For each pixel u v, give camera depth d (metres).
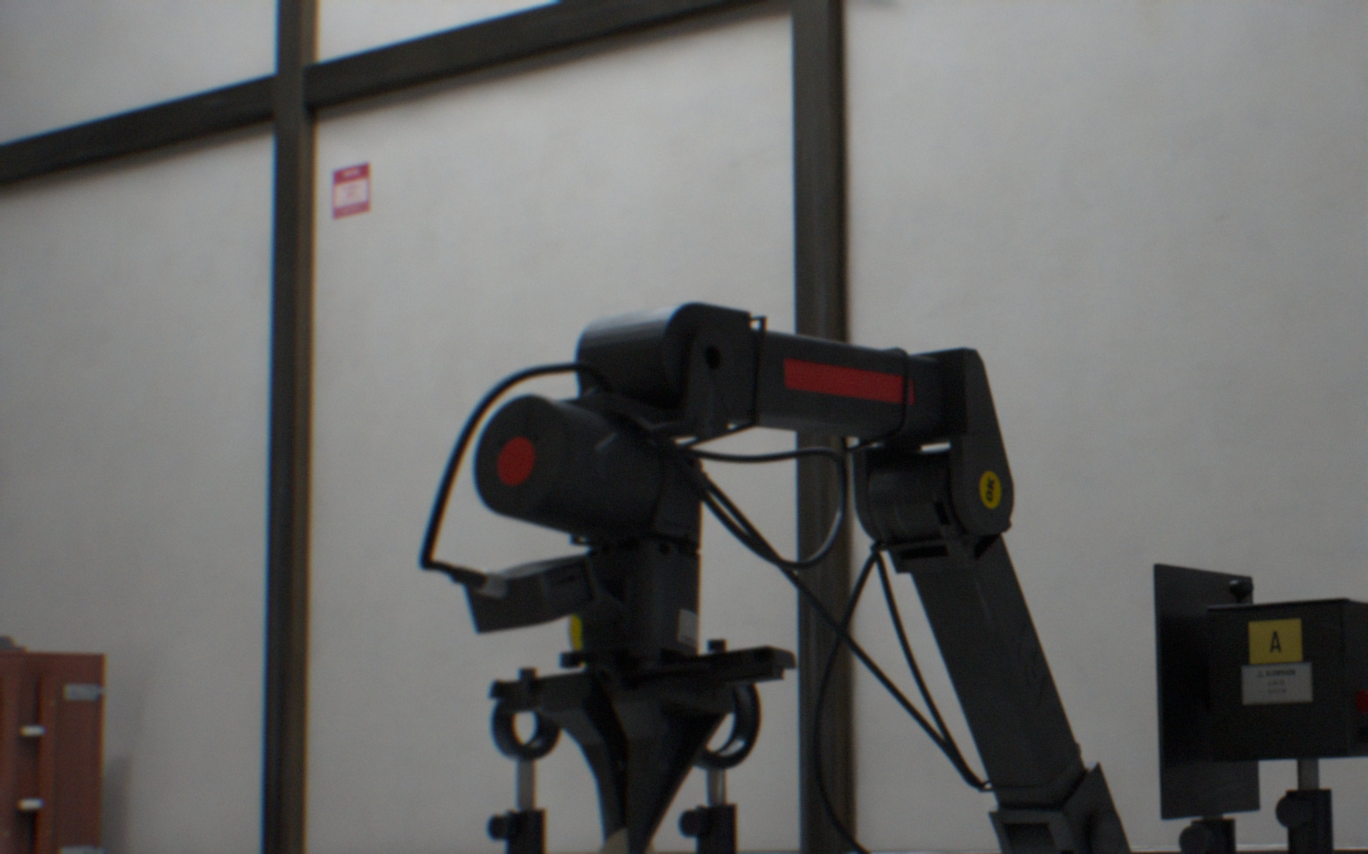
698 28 2.732
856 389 1.146
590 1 2.790
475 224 2.889
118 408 3.207
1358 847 2.202
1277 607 1.023
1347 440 2.258
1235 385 2.326
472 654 2.824
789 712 2.571
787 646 2.581
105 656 3.173
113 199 3.255
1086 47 2.454
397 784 2.868
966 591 1.249
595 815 2.700
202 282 3.142
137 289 3.211
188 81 3.196
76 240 3.289
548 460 0.933
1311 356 2.286
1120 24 2.435
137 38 3.262
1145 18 2.420
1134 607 2.361
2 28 3.424
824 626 2.526
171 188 3.194
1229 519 2.315
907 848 2.475
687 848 2.627
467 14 2.931
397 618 2.895
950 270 2.516
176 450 3.137
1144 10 2.421
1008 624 1.272
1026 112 2.485
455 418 2.876
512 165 2.866
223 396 3.099
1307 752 1.009
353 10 3.040
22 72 3.389
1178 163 2.383
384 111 2.992
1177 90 2.392
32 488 3.287
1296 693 1.014
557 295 2.808
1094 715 2.373
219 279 3.125
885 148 2.576
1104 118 2.434
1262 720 1.021
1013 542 2.443
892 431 1.186
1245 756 1.024
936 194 2.535
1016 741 1.296
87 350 3.254
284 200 3.035
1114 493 2.386
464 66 2.898
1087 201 2.435
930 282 2.528
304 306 3.013
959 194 2.520
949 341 2.508
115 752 3.143
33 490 3.286
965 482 1.210
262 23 3.129
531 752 1.282
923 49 2.562
